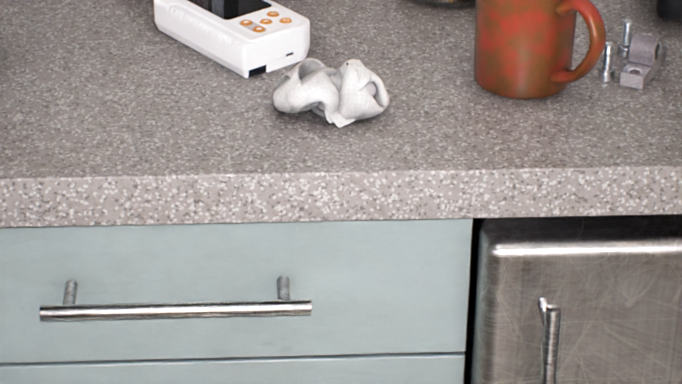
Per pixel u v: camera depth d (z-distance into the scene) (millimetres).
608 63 1374
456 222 1316
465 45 1437
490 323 1316
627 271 1298
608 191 1264
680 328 1326
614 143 1287
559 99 1351
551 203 1266
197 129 1300
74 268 1317
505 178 1254
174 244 1311
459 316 1358
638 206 1271
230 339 1356
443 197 1259
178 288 1331
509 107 1338
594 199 1266
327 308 1347
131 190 1241
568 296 1306
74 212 1247
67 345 1350
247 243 1315
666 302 1314
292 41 1393
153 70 1389
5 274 1316
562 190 1261
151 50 1422
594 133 1301
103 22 1470
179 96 1349
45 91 1354
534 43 1320
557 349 1279
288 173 1243
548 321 1265
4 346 1347
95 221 1252
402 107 1336
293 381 1379
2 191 1236
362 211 1260
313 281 1334
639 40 1376
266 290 1336
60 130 1297
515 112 1330
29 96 1346
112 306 1288
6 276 1317
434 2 1514
